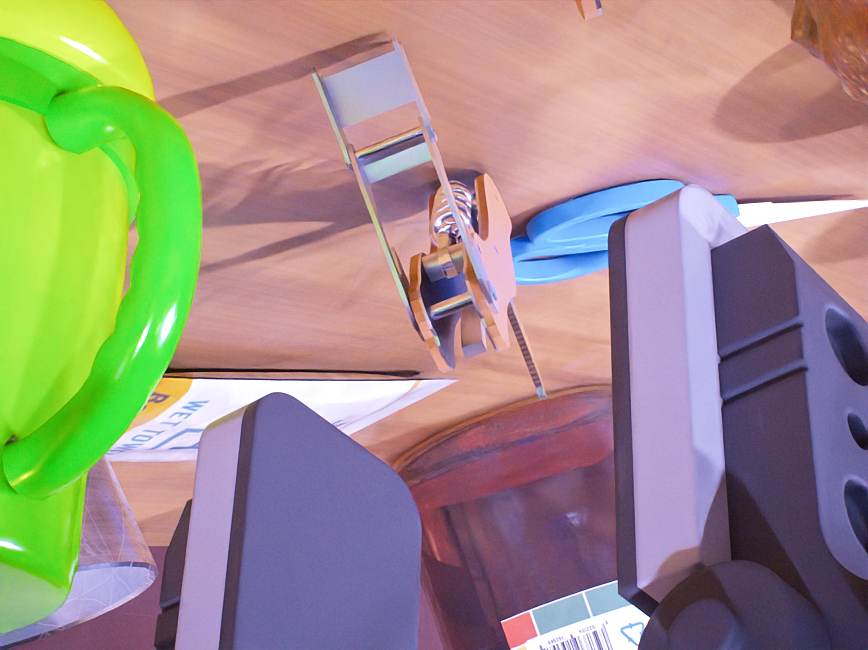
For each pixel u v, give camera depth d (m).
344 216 0.555
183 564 0.196
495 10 0.461
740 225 0.181
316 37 0.444
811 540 0.152
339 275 0.601
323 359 0.677
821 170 0.658
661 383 0.164
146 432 0.643
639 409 0.164
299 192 0.528
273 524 0.190
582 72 0.513
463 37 0.469
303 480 0.196
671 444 0.160
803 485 0.155
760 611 0.145
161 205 0.295
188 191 0.299
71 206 0.314
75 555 0.315
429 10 0.450
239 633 0.180
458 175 0.554
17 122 0.309
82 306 0.316
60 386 0.311
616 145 0.572
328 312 0.631
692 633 0.145
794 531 0.153
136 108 0.303
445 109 0.507
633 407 0.164
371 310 0.643
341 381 0.682
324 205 0.543
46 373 0.308
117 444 0.644
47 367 0.308
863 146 0.648
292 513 0.193
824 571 0.150
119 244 0.328
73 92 0.311
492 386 0.785
